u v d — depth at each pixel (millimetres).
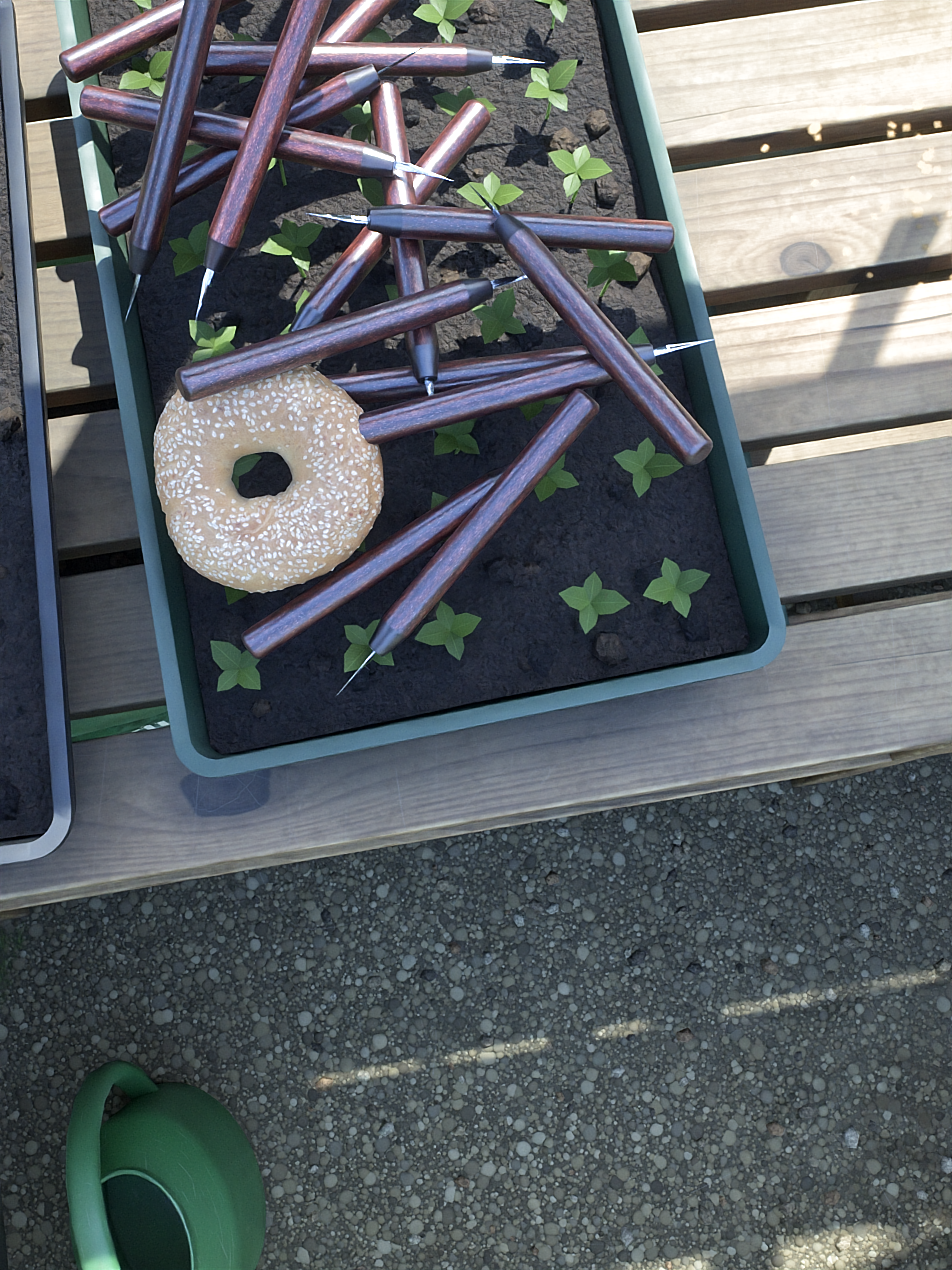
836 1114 1274
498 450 543
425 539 489
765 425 586
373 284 555
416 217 484
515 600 530
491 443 537
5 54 557
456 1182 1259
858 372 591
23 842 496
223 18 578
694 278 539
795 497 580
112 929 1304
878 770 1337
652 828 1325
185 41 467
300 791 554
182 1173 1096
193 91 479
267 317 556
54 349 591
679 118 614
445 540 510
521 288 555
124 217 515
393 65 503
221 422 468
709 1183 1262
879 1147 1268
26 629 528
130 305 530
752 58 620
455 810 553
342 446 473
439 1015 1290
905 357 592
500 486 478
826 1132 1271
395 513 536
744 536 521
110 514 577
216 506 476
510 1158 1265
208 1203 1099
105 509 577
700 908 1310
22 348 532
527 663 524
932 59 620
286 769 556
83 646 566
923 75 618
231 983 1294
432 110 568
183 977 1295
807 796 1331
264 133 480
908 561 574
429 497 537
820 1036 1287
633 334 521
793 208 605
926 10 625
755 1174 1263
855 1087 1279
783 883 1315
